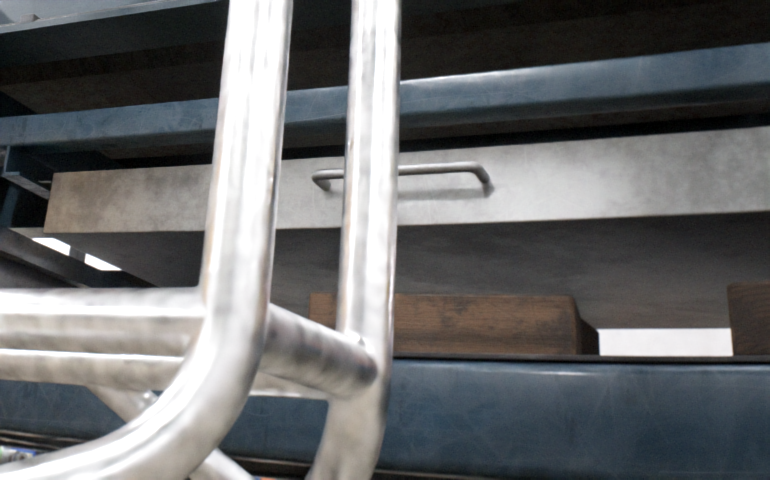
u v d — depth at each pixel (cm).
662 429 73.9
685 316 130.2
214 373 31.4
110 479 29.6
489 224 99.4
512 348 87.8
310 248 117.1
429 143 194.0
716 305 122.4
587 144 97.5
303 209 110.2
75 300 36.3
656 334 605.0
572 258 108.2
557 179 97.5
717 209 88.5
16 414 104.1
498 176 100.7
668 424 73.8
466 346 89.6
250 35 37.0
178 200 119.0
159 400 31.6
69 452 30.4
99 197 125.1
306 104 110.2
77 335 35.7
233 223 33.8
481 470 79.4
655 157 93.6
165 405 31.2
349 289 42.2
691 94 90.3
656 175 92.8
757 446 69.9
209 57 152.2
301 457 87.5
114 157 202.7
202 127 115.8
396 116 45.9
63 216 126.6
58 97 174.9
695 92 89.8
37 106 180.5
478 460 79.7
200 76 158.3
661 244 99.5
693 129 169.6
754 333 75.2
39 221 234.1
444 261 115.6
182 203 118.6
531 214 97.3
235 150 35.0
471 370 83.4
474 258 112.8
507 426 79.8
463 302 91.6
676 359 76.0
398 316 93.7
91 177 127.2
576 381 78.7
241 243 33.4
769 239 94.0
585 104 95.3
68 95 173.4
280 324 34.3
